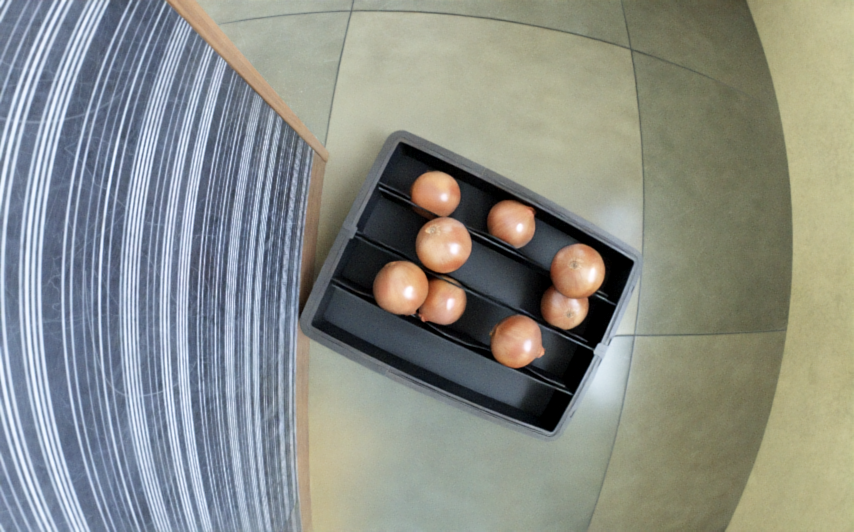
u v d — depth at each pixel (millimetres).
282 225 419
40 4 63
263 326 379
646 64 589
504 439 562
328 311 562
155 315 194
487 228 567
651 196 578
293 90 585
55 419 98
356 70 586
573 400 483
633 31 592
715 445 558
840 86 360
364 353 486
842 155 396
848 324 373
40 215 98
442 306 486
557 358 559
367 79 585
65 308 116
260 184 346
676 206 578
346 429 563
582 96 585
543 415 549
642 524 552
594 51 589
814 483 336
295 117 413
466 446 562
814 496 318
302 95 584
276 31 590
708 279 572
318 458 561
